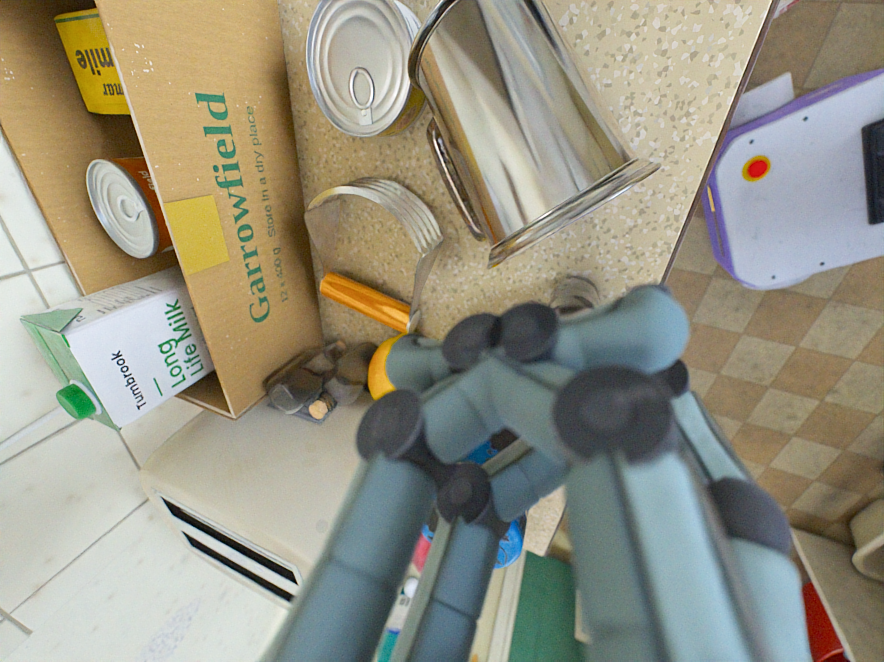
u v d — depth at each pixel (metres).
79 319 0.241
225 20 0.227
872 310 0.896
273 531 0.270
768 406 1.109
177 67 0.207
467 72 0.165
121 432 0.398
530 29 0.156
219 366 0.284
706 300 1.039
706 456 0.073
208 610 0.609
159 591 0.502
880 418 1.002
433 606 0.078
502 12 0.155
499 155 0.170
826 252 0.694
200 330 0.318
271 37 0.262
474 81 0.164
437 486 0.074
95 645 0.427
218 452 0.326
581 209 0.157
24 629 0.347
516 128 0.162
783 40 0.740
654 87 0.205
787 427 1.116
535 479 0.090
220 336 0.279
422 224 0.273
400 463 0.066
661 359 0.060
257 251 0.296
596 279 0.270
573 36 0.208
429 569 0.087
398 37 0.213
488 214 0.192
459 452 0.070
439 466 0.072
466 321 0.082
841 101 0.591
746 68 0.188
